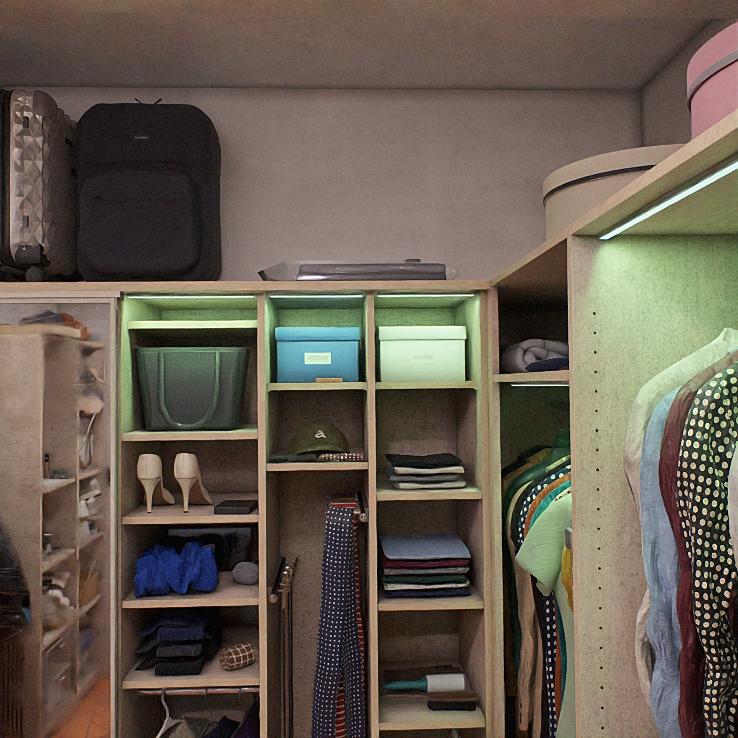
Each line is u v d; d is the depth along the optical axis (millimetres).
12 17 1873
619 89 2375
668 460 994
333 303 2168
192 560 1970
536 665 1903
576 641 1205
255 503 1951
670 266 1221
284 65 2171
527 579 1884
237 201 2322
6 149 1866
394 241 2339
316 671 1924
